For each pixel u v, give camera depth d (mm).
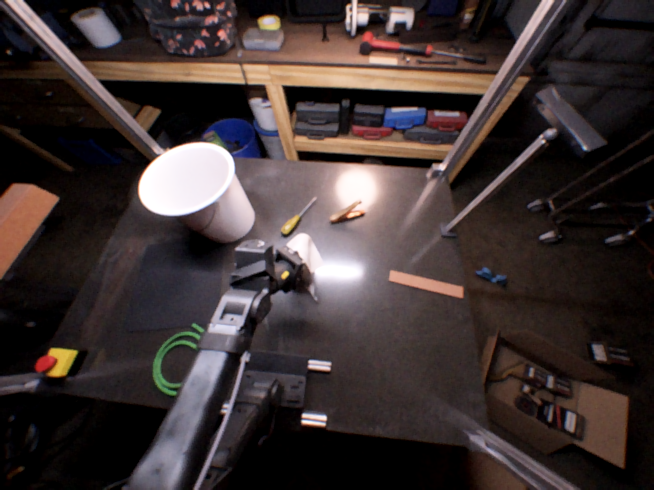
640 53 1219
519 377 1210
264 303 356
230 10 923
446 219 833
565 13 1108
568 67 1326
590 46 1229
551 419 1078
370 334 665
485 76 942
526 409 1147
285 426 551
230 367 279
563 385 1127
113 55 1025
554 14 445
